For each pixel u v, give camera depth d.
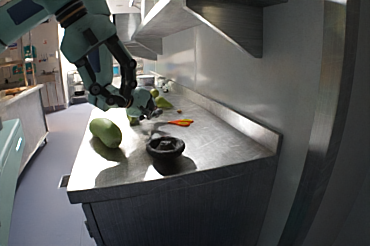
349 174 0.506
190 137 0.698
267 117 0.616
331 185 0.479
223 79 0.856
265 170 0.574
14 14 0.368
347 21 0.313
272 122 0.596
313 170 0.451
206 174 0.509
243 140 0.667
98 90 0.389
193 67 1.169
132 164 0.531
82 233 1.291
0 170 0.258
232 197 0.567
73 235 1.260
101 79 0.560
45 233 1.230
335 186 0.492
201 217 0.556
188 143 0.653
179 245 0.572
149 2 1.185
